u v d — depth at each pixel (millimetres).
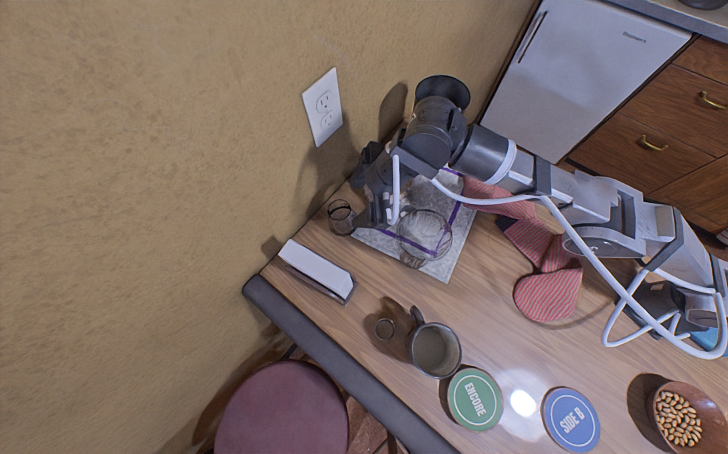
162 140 262
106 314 326
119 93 215
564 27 1189
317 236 606
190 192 322
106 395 411
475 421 454
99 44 190
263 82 316
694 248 343
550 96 1435
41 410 330
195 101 266
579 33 1172
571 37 1199
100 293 303
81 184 229
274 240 555
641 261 347
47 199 216
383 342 520
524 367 502
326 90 408
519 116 1628
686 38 995
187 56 238
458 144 308
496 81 1592
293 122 397
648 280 564
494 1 795
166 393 558
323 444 667
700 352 259
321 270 452
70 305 283
